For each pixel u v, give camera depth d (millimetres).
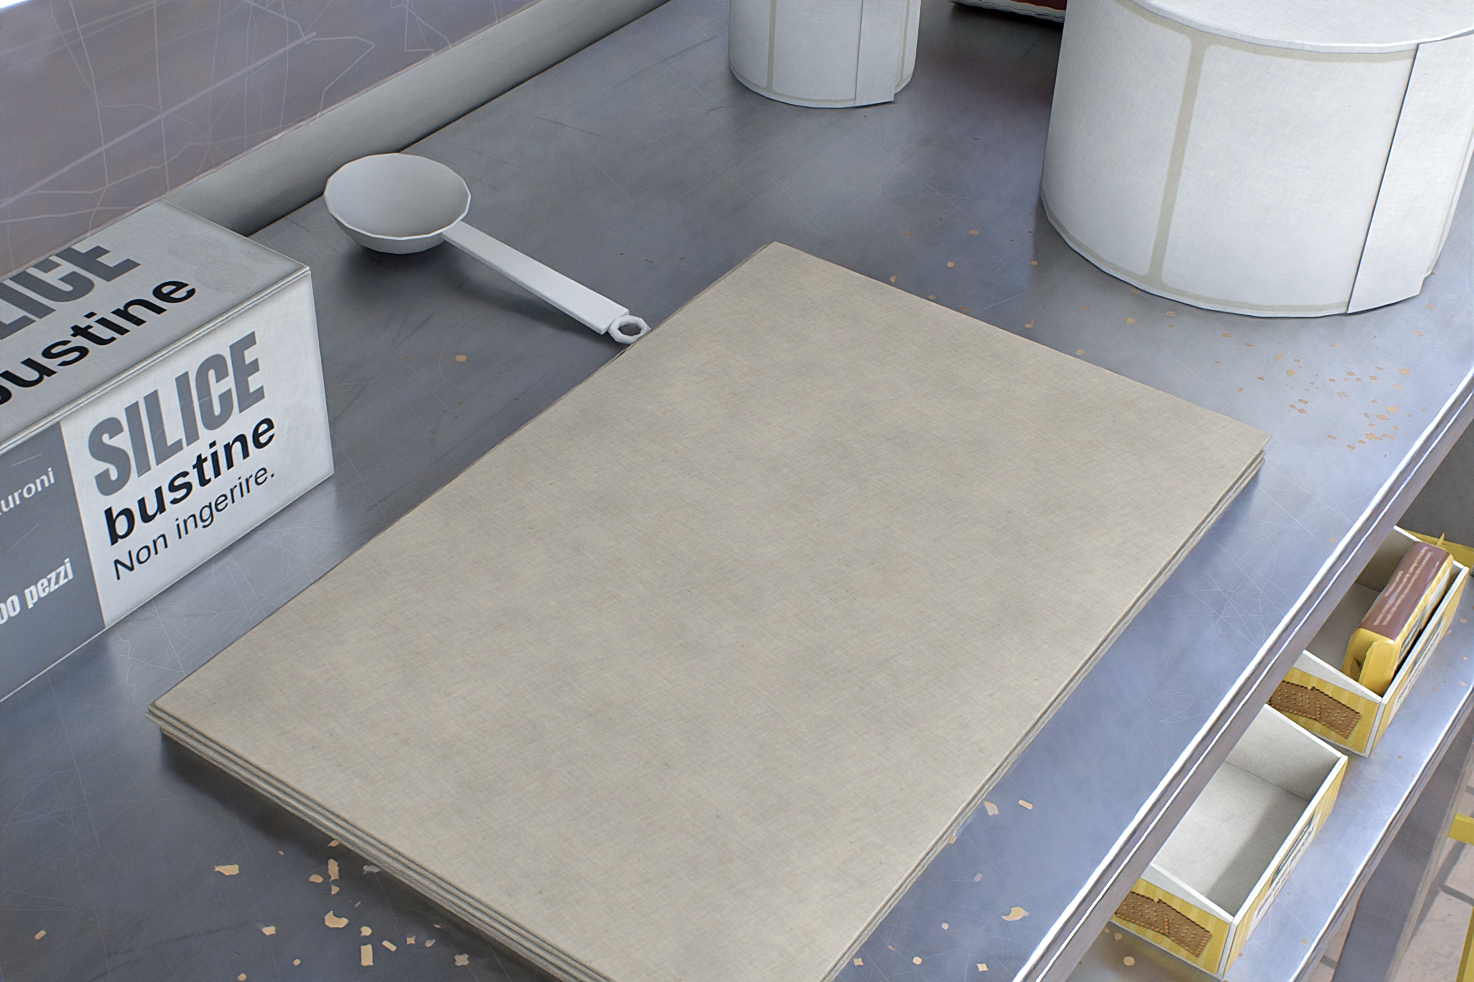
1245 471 625
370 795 498
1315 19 655
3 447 504
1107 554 580
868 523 587
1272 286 697
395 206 735
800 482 602
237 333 558
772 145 791
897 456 613
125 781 518
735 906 474
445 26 168
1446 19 658
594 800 499
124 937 479
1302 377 678
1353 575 638
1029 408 635
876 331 666
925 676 538
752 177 771
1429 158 677
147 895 489
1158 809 530
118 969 472
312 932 482
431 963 476
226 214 731
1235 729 575
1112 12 678
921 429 624
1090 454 617
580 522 583
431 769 505
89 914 484
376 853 489
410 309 692
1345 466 640
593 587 561
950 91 831
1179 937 928
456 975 473
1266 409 662
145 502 554
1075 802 523
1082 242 730
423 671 533
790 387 640
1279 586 593
